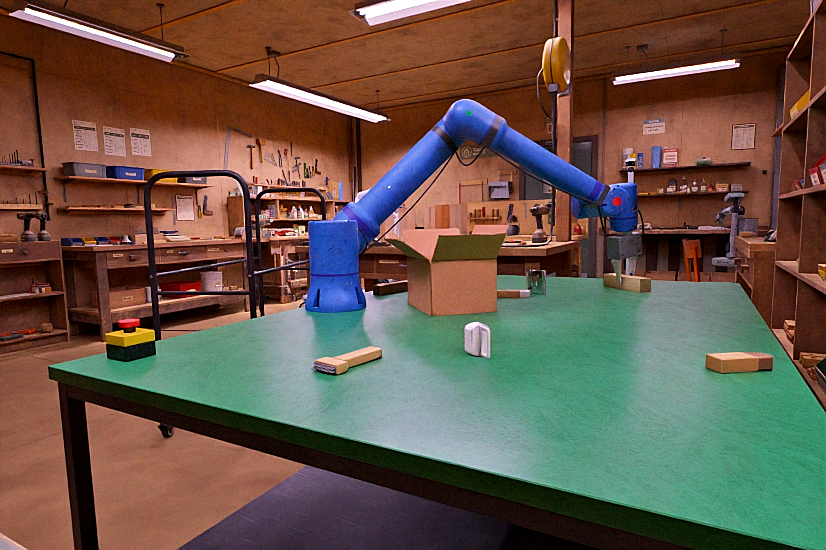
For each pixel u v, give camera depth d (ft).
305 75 20.787
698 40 17.606
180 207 18.956
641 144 21.050
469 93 24.279
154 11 14.323
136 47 13.705
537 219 11.094
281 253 20.890
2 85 13.996
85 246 14.788
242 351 3.581
